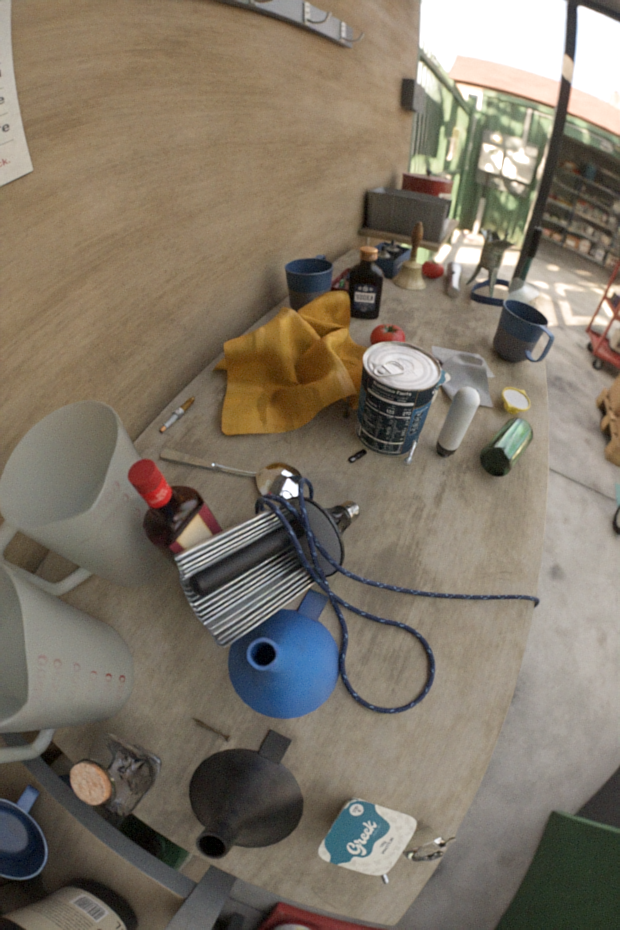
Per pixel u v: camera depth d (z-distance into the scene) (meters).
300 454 0.419
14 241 0.167
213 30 0.137
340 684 0.276
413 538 0.357
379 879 0.162
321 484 0.395
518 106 2.030
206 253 0.404
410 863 0.171
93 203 0.217
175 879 0.161
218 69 0.199
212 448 0.425
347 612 0.314
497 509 0.375
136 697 0.260
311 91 0.349
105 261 0.272
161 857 0.254
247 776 0.208
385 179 0.828
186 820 0.194
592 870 0.296
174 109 0.208
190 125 0.243
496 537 0.355
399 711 0.257
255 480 0.398
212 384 0.495
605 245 3.891
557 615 1.113
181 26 0.108
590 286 3.314
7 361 0.220
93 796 0.138
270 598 0.283
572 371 2.016
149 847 0.248
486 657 0.283
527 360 0.550
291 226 0.550
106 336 0.325
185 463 0.409
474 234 3.957
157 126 0.210
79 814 0.181
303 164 0.470
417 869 0.166
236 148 0.326
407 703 0.264
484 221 3.778
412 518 0.370
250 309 0.568
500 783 0.778
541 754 0.814
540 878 0.437
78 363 0.304
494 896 0.477
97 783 0.145
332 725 0.255
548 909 0.282
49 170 0.151
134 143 0.205
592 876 0.275
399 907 0.138
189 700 0.263
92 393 0.340
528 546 0.347
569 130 1.927
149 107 0.183
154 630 0.299
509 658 0.280
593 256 4.281
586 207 3.572
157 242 0.321
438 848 0.152
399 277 0.687
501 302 0.610
